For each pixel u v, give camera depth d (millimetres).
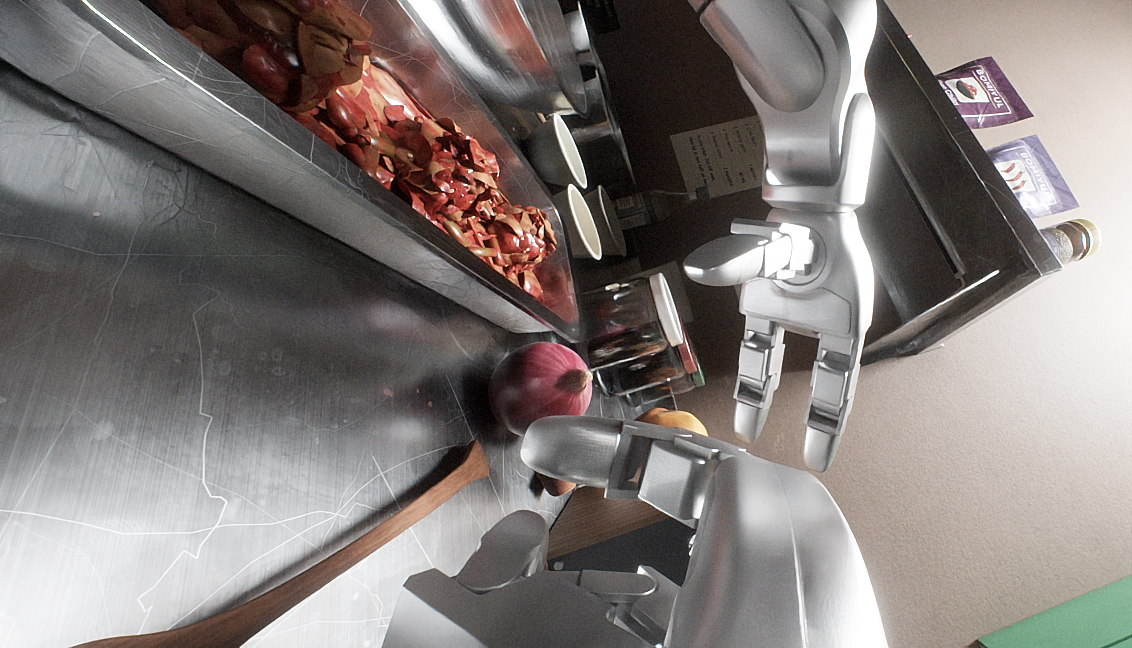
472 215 236
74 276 101
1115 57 1061
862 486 682
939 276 659
